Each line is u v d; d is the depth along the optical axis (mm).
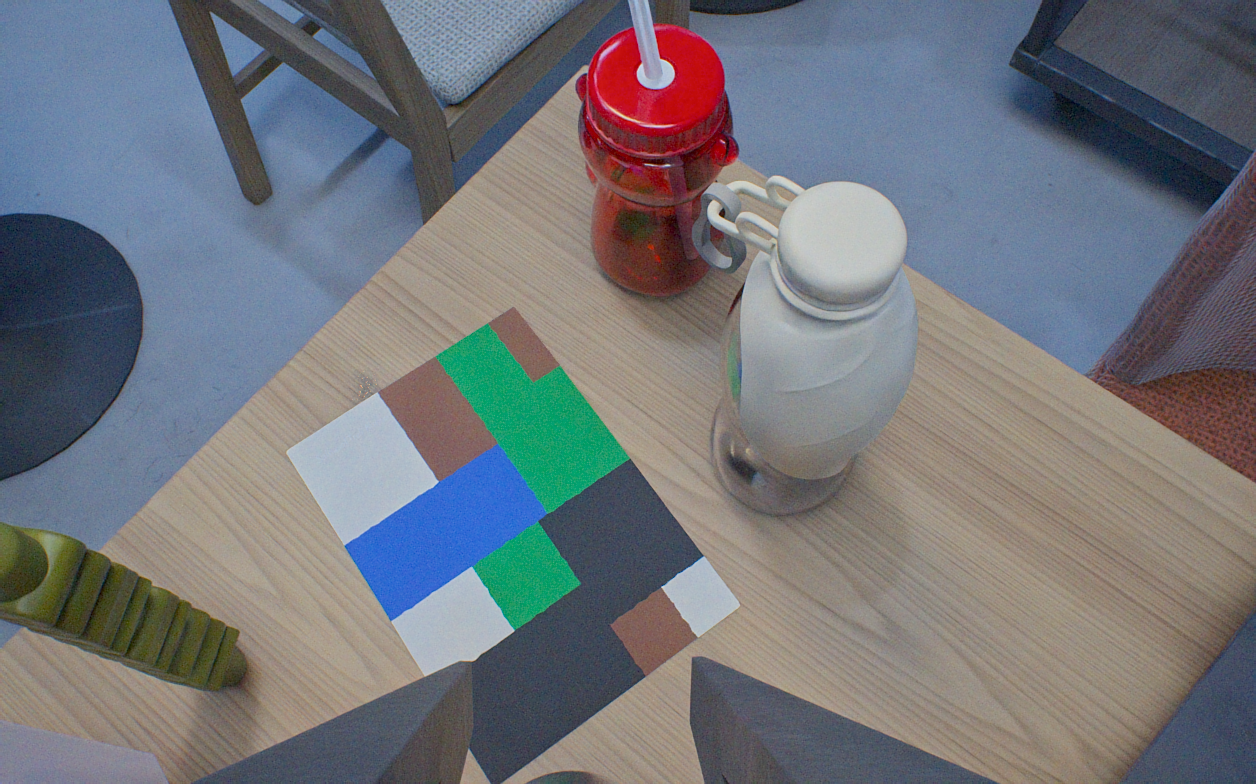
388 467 580
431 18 1107
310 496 575
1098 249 1492
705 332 608
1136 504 562
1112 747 514
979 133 1575
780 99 1609
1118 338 938
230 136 1430
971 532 558
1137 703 522
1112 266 1481
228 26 1693
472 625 545
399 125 1126
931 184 1542
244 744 525
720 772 125
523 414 590
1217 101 1386
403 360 606
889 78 1620
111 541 568
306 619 549
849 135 1580
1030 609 541
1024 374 593
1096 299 1461
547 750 520
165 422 1423
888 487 569
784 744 105
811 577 551
